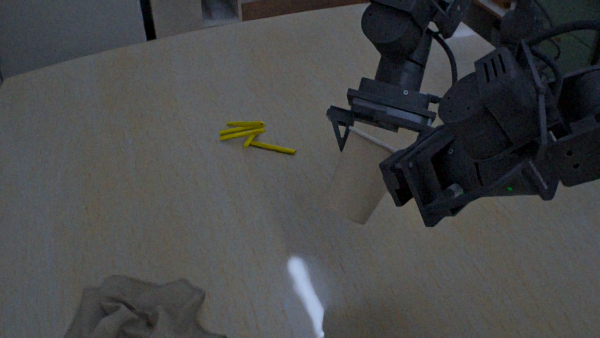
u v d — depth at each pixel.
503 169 0.387
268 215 0.818
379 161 0.551
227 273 0.732
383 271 0.728
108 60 1.234
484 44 1.257
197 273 0.732
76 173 0.905
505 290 0.689
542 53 0.360
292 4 3.617
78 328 0.653
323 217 0.812
